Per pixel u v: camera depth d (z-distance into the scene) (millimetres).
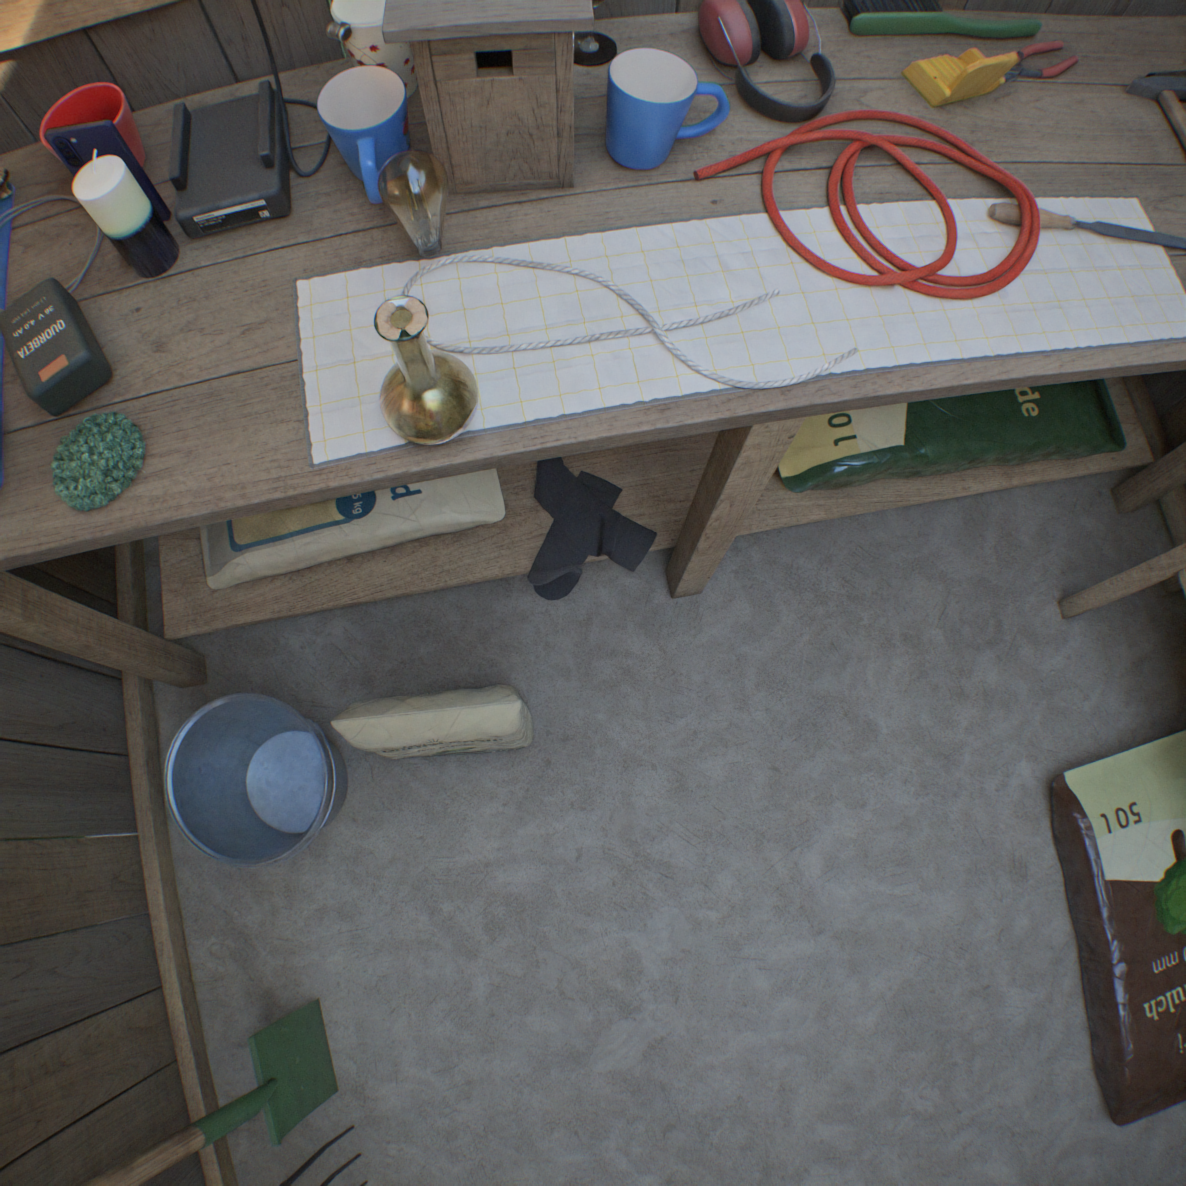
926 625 1628
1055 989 1448
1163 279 830
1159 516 1689
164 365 794
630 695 1595
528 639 1621
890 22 890
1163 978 1334
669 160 854
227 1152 1338
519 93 703
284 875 1510
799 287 813
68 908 1151
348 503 1401
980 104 889
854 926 1489
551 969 1473
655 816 1541
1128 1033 1308
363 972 1468
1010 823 1532
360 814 1540
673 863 1520
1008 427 1420
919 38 917
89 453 766
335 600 1454
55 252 833
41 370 722
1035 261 829
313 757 1560
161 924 1398
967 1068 1415
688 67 761
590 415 778
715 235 828
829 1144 1385
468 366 790
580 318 803
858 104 881
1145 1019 1312
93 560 1473
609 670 1607
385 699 1245
